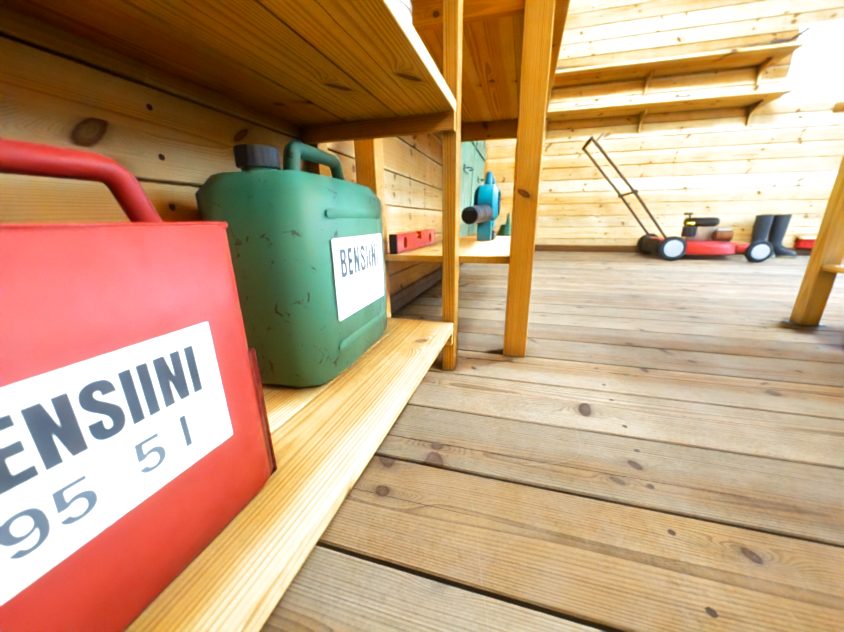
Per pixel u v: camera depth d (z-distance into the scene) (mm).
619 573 315
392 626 276
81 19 303
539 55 626
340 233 424
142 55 371
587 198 3306
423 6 671
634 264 2465
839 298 1377
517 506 391
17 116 297
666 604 289
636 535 353
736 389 652
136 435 172
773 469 443
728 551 334
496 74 1105
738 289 1569
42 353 135
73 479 147
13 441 128
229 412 228
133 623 178
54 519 142
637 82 2932
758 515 374
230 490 234
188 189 454
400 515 381
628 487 417
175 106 430
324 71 418
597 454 477
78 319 146
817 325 1022
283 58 383
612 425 543
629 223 3266
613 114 2988
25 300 129
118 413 163
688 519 371
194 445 204
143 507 178
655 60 2607
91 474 154
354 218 460
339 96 503
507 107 1431
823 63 2570
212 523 221
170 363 186
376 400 402
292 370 412
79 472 149
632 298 1410
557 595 298
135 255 166
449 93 529
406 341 598
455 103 575
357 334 489
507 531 360
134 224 166
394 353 544
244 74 423
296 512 247
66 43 324
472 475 439
